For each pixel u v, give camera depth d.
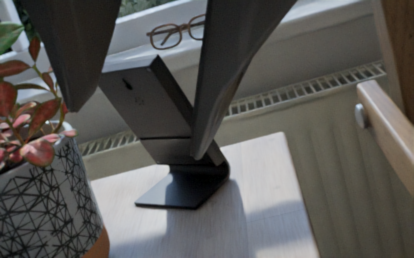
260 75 0.891
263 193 0.430
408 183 0.313
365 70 0.821
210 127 0.139
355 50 0.873
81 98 0.161
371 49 0.872
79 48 0.151
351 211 0.839
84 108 0.919
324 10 0.808
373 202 0.836
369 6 0.801
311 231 0.361
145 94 0.431
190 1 0.965
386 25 0.358
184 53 0.833
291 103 0.780
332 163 0.810
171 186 0.487
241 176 0.471
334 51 0.875
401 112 0.339
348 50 0.873
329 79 0.829
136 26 0.982
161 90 0.418
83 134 0.935
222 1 0.110
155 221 0.440
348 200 0.832
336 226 0.851
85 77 0.159
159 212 0.453
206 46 0.120
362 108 0.378
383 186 0.820
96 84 0.167
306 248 0.343
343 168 0.818
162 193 0.478
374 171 0.816
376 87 0.376
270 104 0.842
